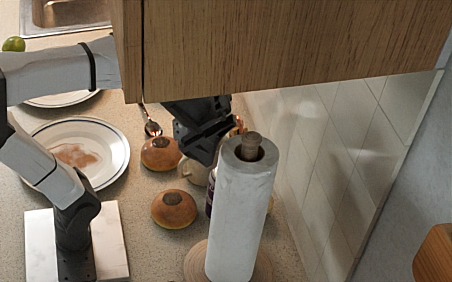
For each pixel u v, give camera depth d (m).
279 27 0.574
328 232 0.948
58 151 1.326
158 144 1.246
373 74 0.618
